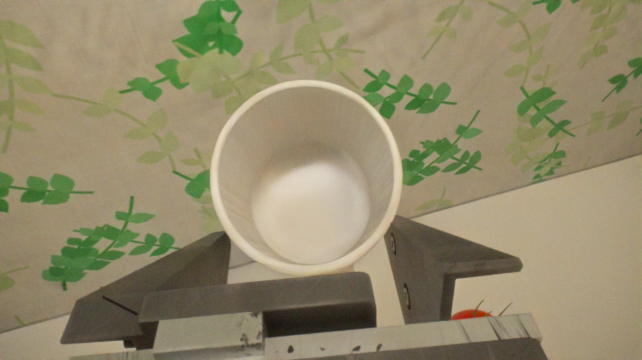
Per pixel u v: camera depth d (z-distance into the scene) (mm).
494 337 92
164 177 372
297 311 97
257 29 308
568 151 510
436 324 96
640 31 412
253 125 221
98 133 327
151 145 347
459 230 498
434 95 395
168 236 422
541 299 436
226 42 308
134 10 277
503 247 479
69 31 274
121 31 283
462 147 453
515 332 93
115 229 397
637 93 473
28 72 284
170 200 392
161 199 388
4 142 312
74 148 330
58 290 429
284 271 172
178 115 336
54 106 304
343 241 256
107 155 342
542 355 89
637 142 537
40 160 329
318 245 256
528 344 90
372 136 214
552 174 533
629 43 419
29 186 342
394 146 191
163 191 382
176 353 91
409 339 93
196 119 343
